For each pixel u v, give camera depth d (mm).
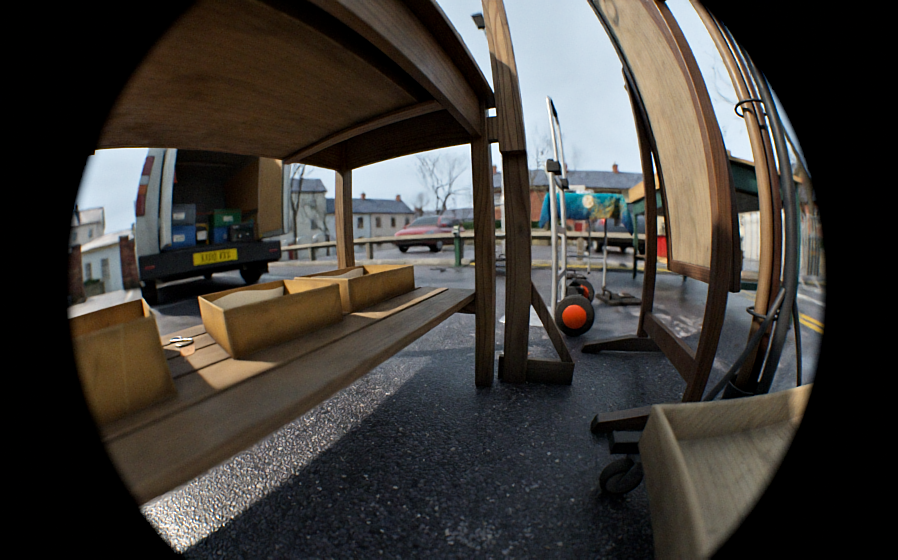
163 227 1130
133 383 103
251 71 197
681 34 194
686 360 389
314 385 217
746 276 723
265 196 2270
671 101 376
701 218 405
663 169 561
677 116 379
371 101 364
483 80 459
